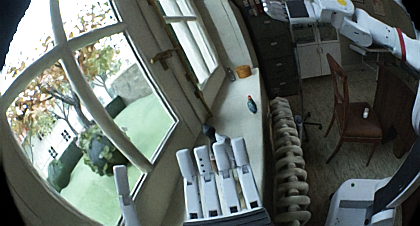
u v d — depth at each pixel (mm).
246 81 793
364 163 729
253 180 128
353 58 1651
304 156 1180
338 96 704
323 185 861
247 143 419
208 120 614
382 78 578
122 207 88
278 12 280
